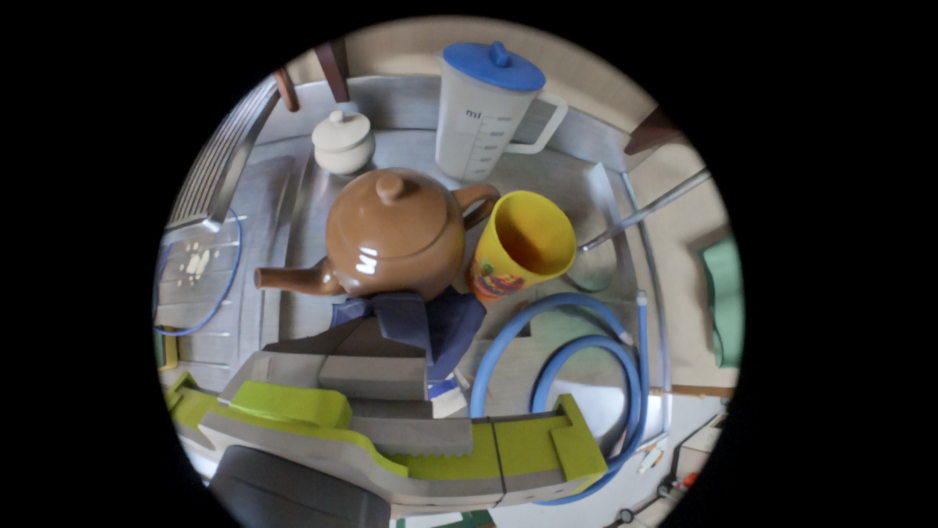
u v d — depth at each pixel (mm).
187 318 220
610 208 358
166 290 215
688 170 250
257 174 264
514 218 218
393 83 229
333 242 166
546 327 299
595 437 287
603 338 295
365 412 71
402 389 73
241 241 253
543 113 281
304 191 269
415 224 157
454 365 246
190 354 215
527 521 1077
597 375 302
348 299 246
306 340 93
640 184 378
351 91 230
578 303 275
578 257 312
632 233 365
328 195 280
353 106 257
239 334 232
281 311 232
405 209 154
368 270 166
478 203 313
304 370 72
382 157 302
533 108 274
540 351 293
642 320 301
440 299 262
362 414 70
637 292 298
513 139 346
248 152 173
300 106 230
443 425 59
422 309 183
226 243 246
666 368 325
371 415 70
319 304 258
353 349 87
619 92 218
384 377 72
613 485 1198
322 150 224
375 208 151
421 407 74
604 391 300
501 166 333
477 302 276
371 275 167
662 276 362
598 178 373
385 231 153
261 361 73
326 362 76
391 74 218
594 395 297
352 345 90
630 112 249
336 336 99
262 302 243
